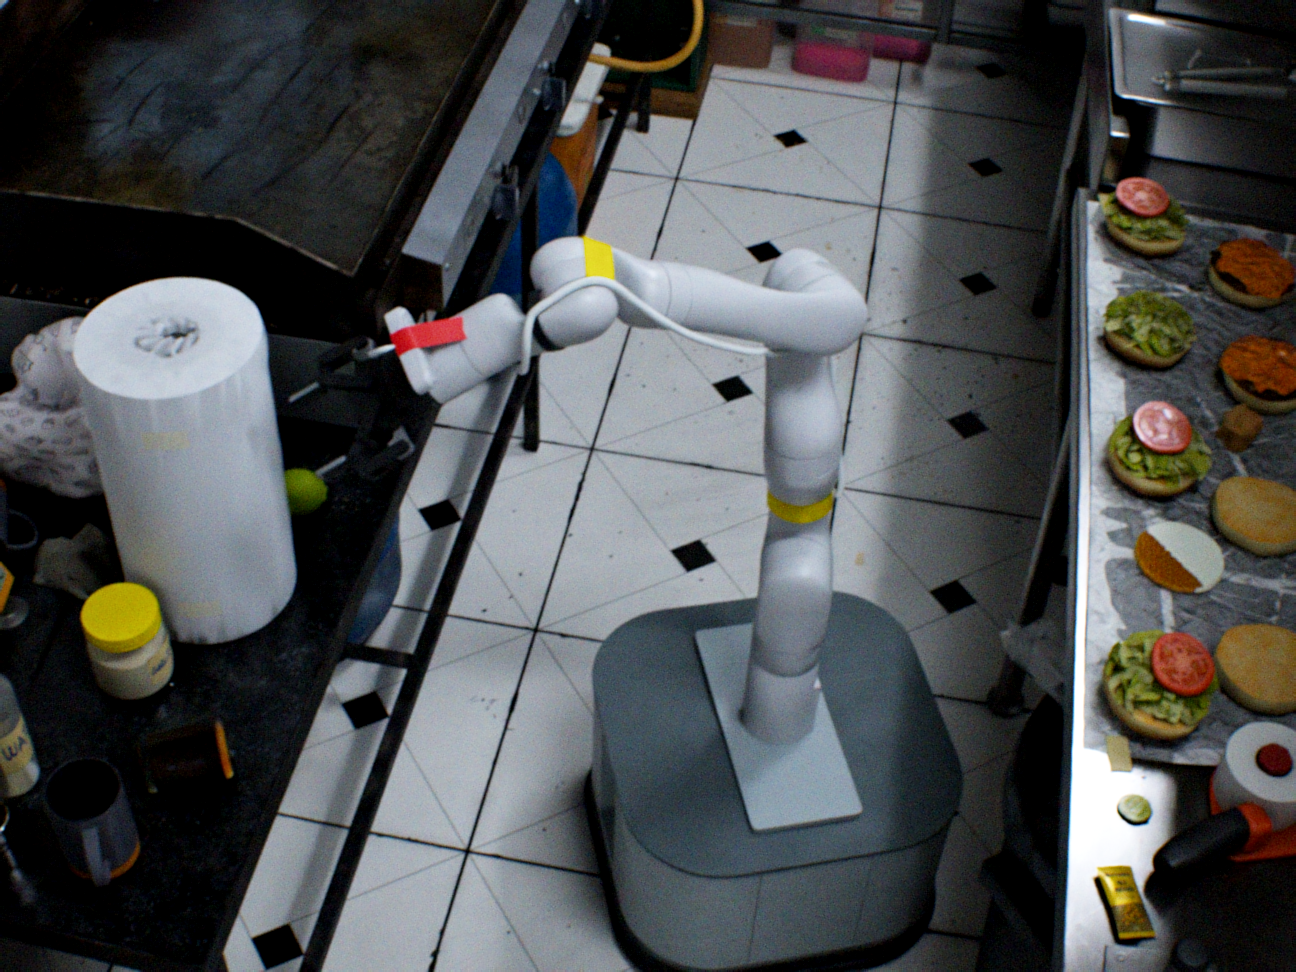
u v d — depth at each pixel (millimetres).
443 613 2663
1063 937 1544
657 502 3162
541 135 2866
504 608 2969
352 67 2486
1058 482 2489
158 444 1842
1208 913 1562
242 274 2153
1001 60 4342
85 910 1791
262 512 1984
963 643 2942
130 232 2140
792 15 4079
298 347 2225
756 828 2288
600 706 2441
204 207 2229
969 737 2798
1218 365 2088
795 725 2367
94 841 1742
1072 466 2030
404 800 2678
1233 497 1926
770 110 4120
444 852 2612
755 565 3058
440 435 3272
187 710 1991
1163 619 1823
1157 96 2403
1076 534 1916
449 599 2688
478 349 1742
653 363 3438
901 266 3694
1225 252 2235
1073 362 2168
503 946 2498
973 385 3423
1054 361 3486
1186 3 2559
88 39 2541
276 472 1996
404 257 2245
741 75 4232
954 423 3341
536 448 3238
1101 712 1732
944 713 2833
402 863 2595
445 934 2509
